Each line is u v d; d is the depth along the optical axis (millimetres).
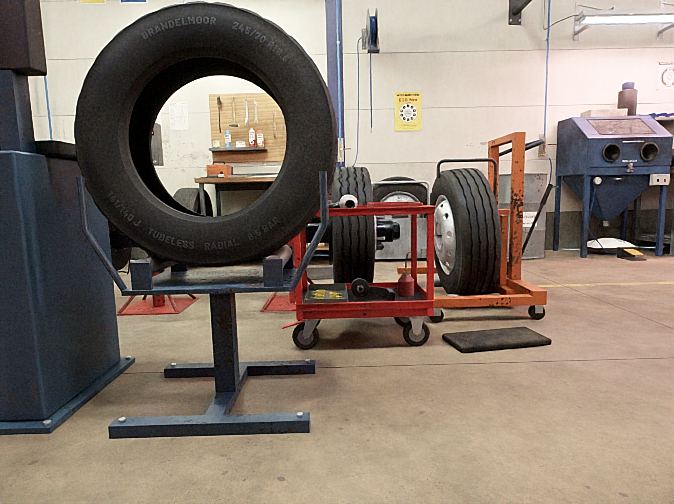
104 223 1749
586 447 1193
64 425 1375
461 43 4774
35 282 1337
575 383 1587
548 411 1391
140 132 1522
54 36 4702
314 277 3730
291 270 1596
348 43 4756
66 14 4675
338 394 1544
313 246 1306
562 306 2634
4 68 1286
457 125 4887
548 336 2102
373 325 2343
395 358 1868
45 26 4687
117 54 1294
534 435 1257
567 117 4894
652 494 1005
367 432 1294
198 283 1394
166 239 1330
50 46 4714
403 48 4772
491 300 2345
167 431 1291
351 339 2125
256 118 4777
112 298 1797
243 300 2976
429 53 4783
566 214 5038
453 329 2243
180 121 4831
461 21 4744
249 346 2060
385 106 4849
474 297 2355
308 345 1992
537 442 1222
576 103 4876
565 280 3381
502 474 1088
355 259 2435
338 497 1019
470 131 4898
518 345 1947
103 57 1299
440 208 2783
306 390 1582
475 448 1201
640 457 1143
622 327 2211
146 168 1522
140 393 1589
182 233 1332
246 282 1392
